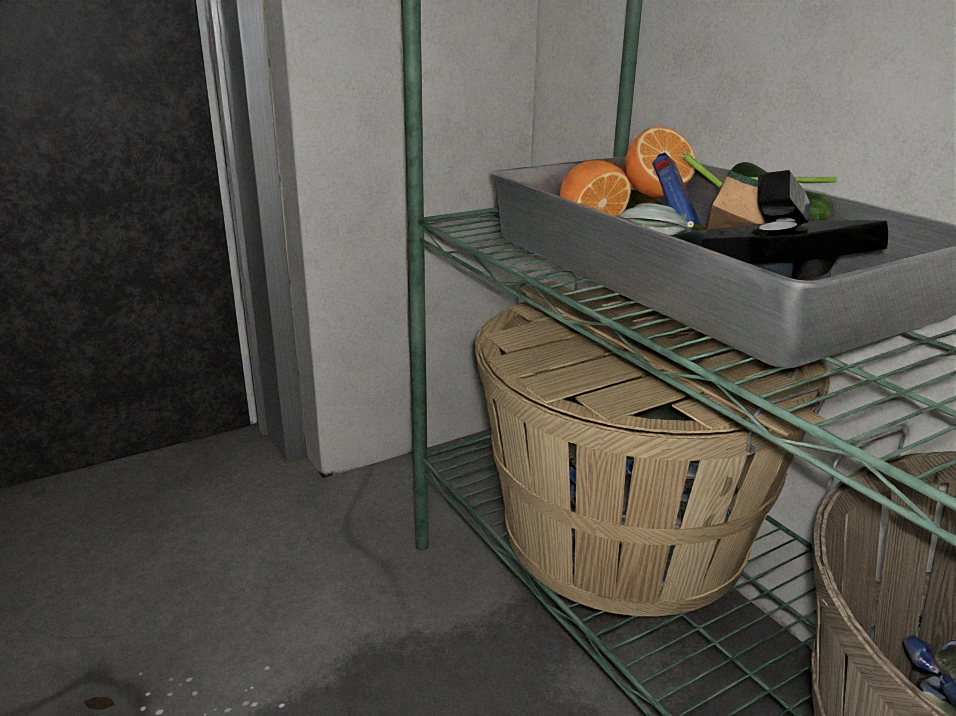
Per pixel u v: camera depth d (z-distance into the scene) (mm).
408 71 1048
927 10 857
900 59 893
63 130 1350
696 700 1109
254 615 1248
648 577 946
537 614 1259
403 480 1601
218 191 1526
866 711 579
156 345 1578
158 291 1539
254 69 1323
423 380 1253
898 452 571
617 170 1027
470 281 1603
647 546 915
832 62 966
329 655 1175
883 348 987
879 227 710
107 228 1447
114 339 1530
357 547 1405
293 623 1233
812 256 734
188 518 1475
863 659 560
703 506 881
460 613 1259
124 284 1500
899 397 981
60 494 1538
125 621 1232
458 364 1670
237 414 1731
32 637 1198
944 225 819
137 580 1318
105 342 1523
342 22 1271
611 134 1348
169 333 1582
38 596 1279
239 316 1659
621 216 946
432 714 1081
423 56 1366
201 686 1119
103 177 1411
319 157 1337
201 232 1539
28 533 1427
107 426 1588
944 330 914
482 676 1143
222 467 1634
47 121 1333
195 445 1712
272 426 1700
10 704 1086
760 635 1225
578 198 1023
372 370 1560
